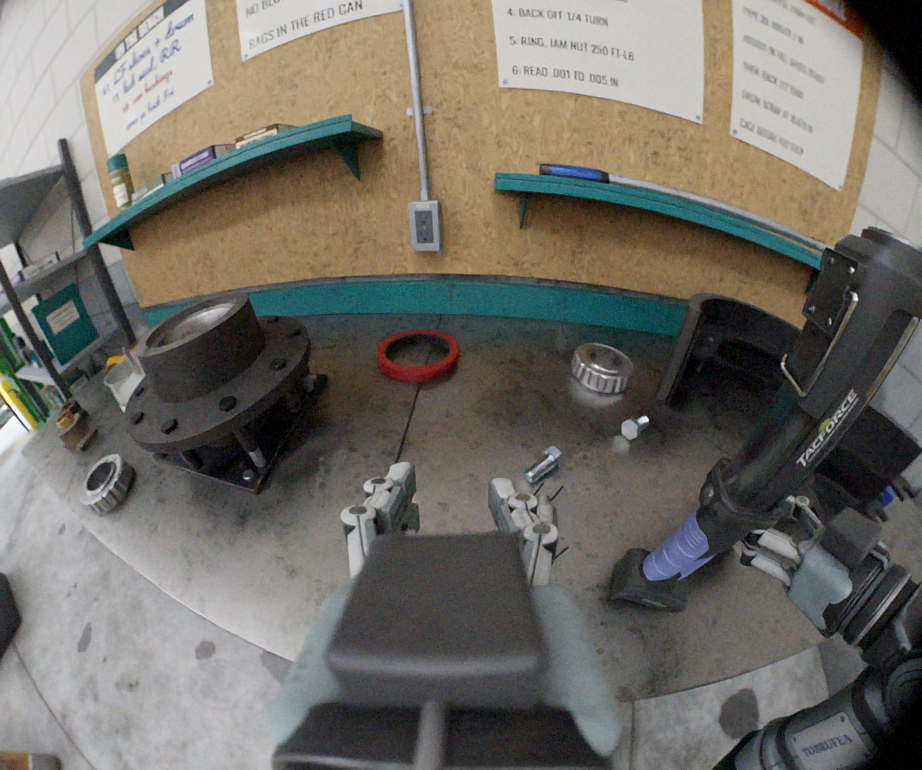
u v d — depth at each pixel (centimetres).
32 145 43.9
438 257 66.0
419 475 39.0
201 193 62.0
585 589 25.0
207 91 42.5
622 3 19.0
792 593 8.9
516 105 40.8
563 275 61.8
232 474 39.1
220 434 32.1
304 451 43.6
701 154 33.9
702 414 40.6
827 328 5.4
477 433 43.7
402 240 65.0
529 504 13.9
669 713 47.0
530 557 10.1
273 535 33.1
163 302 89.6
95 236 55.7
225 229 68.8
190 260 76.7
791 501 13.4
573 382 50.6
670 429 39.4
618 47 26.0
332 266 72.1
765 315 34.5
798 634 11.0
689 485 31.2
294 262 73.0
